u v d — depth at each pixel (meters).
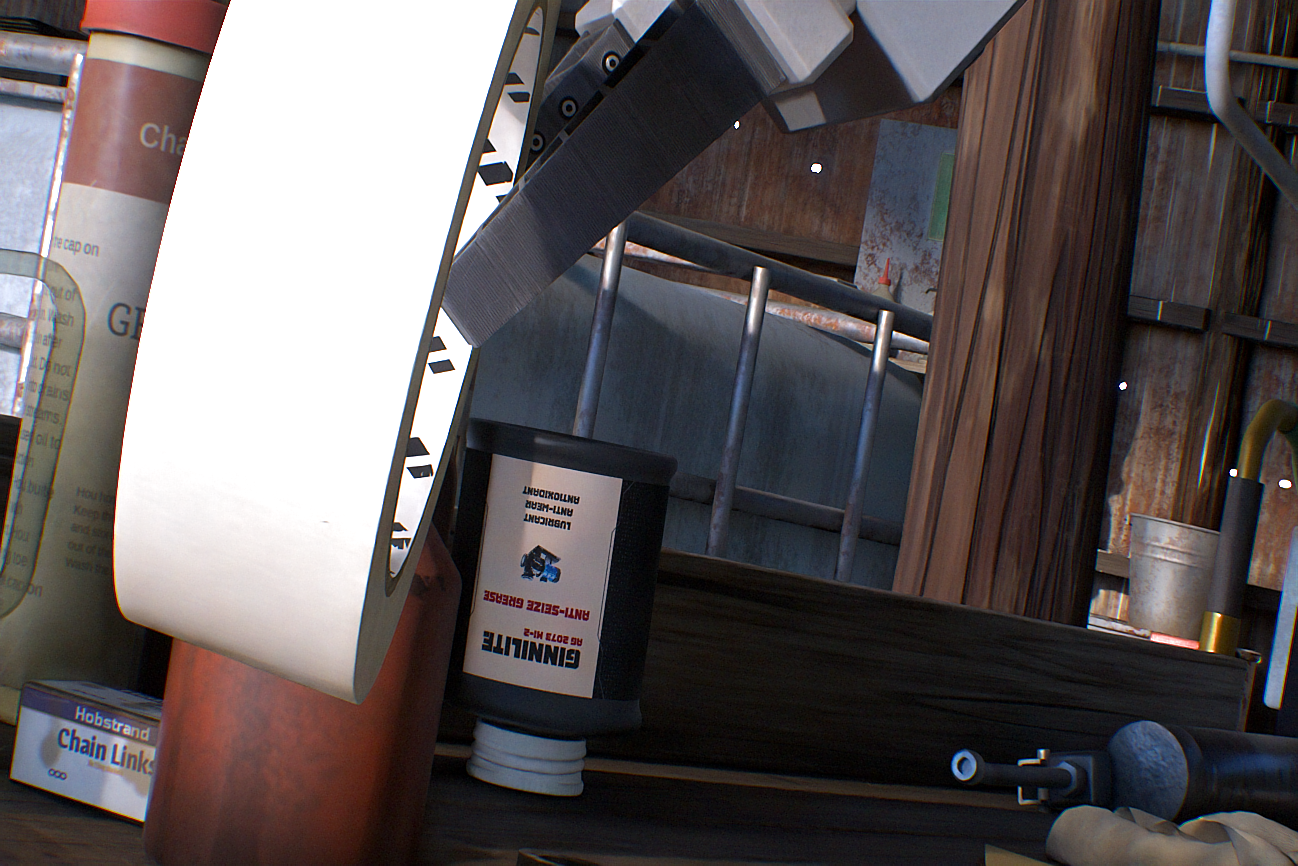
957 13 0.469
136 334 1.026
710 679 1.491
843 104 0.497
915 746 1.662
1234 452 7.841
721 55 0.456
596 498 1.178
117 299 1.022
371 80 0.383
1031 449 2.051
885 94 0.479
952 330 2.081
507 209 0.456
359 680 0.420
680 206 9.020
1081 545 2.065
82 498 1.022
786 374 2.593
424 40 0.386
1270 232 7.844
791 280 2.519
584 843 1.094
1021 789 1.666
